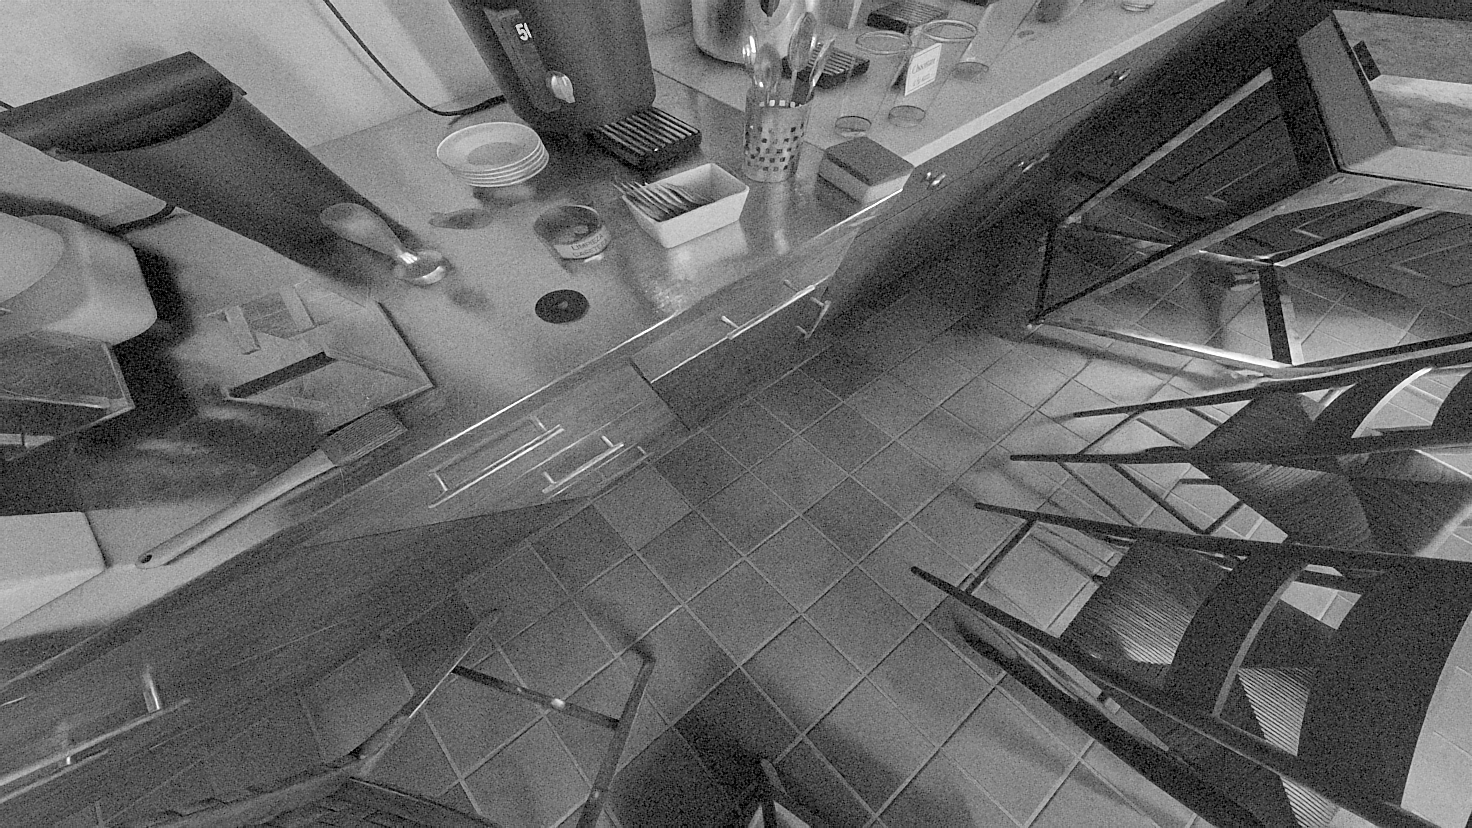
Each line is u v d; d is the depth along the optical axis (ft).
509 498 1.844
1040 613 3.067
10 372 0.901
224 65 1.190
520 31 1.049
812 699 2.845
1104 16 1.822
